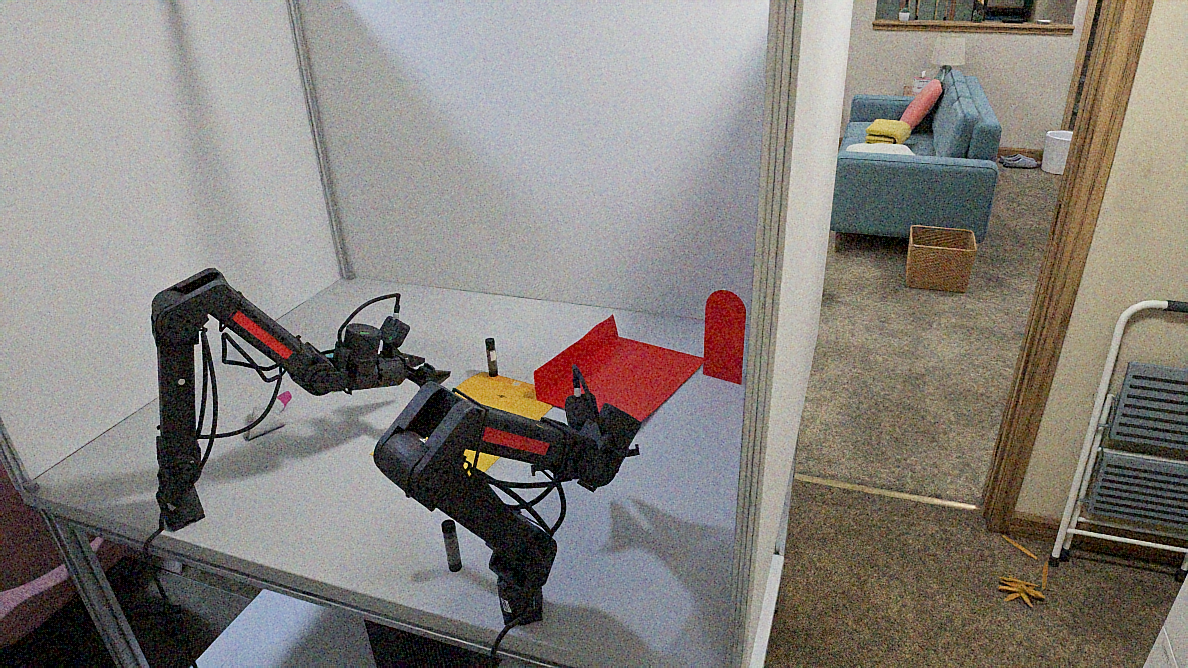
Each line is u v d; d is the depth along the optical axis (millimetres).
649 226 1801
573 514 1253
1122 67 1739
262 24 1766
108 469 1398
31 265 1325
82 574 1440
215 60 1652
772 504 969
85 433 1469
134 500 1316
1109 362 2027
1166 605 2120
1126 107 1775
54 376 1393
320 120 1973
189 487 1207
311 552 1191
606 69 1663
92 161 1410
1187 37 1678
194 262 1674
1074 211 1923
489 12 1691
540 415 1514
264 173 1840
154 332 1145
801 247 866
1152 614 2095
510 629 1046
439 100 1832
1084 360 2092
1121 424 2067
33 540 1665
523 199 1880
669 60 1609
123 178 1478
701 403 1534
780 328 727
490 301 2000
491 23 1701
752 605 868
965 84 4935
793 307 864
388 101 1880
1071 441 2210
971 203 4149
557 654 1024
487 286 2038
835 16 959
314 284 2071
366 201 2043
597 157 1765
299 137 1939
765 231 662
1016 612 2132
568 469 1006
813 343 1598
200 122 1638
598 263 1893
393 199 2010
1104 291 1992
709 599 1081
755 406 746
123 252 1501
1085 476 2180
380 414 1538
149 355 1591
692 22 1558
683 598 1085
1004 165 6084
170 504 1222
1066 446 2223
